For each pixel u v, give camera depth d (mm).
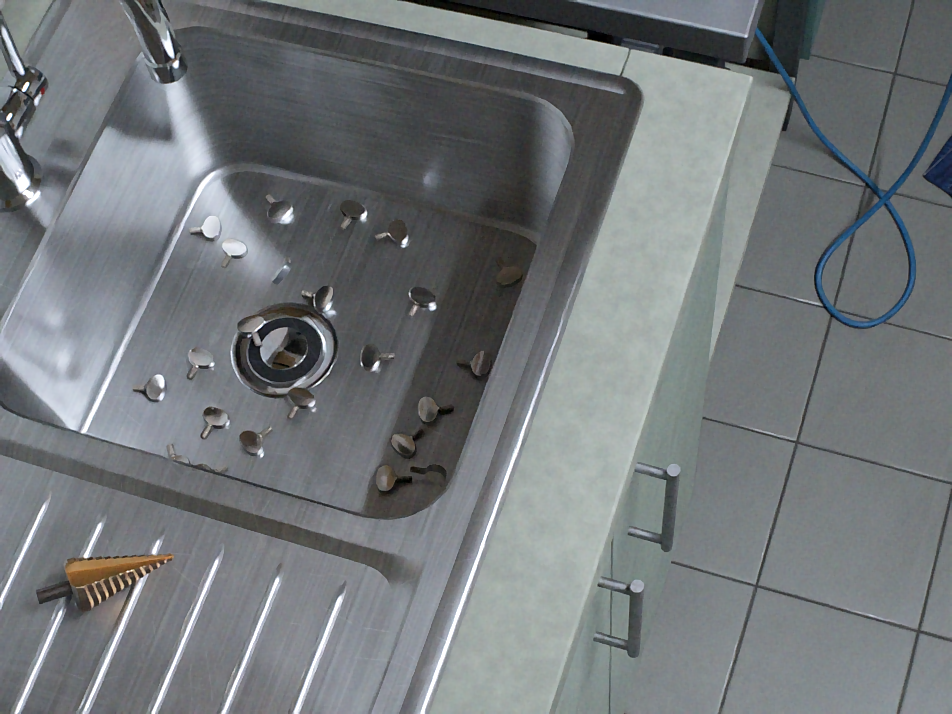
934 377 2096
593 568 1087
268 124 1407
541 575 1089
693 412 1650
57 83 1314
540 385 1146
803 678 1948
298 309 1395
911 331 2128
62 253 1277
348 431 1342
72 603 1123
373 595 1101
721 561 2023
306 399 1350
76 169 1274
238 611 1107
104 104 1299
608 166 1216
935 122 1971
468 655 1071
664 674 1970
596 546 1093
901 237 2190
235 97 1389
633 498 1299
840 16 2359
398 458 1326
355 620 1095
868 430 2075
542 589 1085
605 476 1114
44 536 1148
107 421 1372
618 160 1218
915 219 2199
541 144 1295
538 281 1183
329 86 1330
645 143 1226
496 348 1359
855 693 1932
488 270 1392
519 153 1319
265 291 1408
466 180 1376
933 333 2123
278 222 1437
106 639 1109
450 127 1321
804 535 2025
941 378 2094
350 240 1421
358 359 1369
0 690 1102
